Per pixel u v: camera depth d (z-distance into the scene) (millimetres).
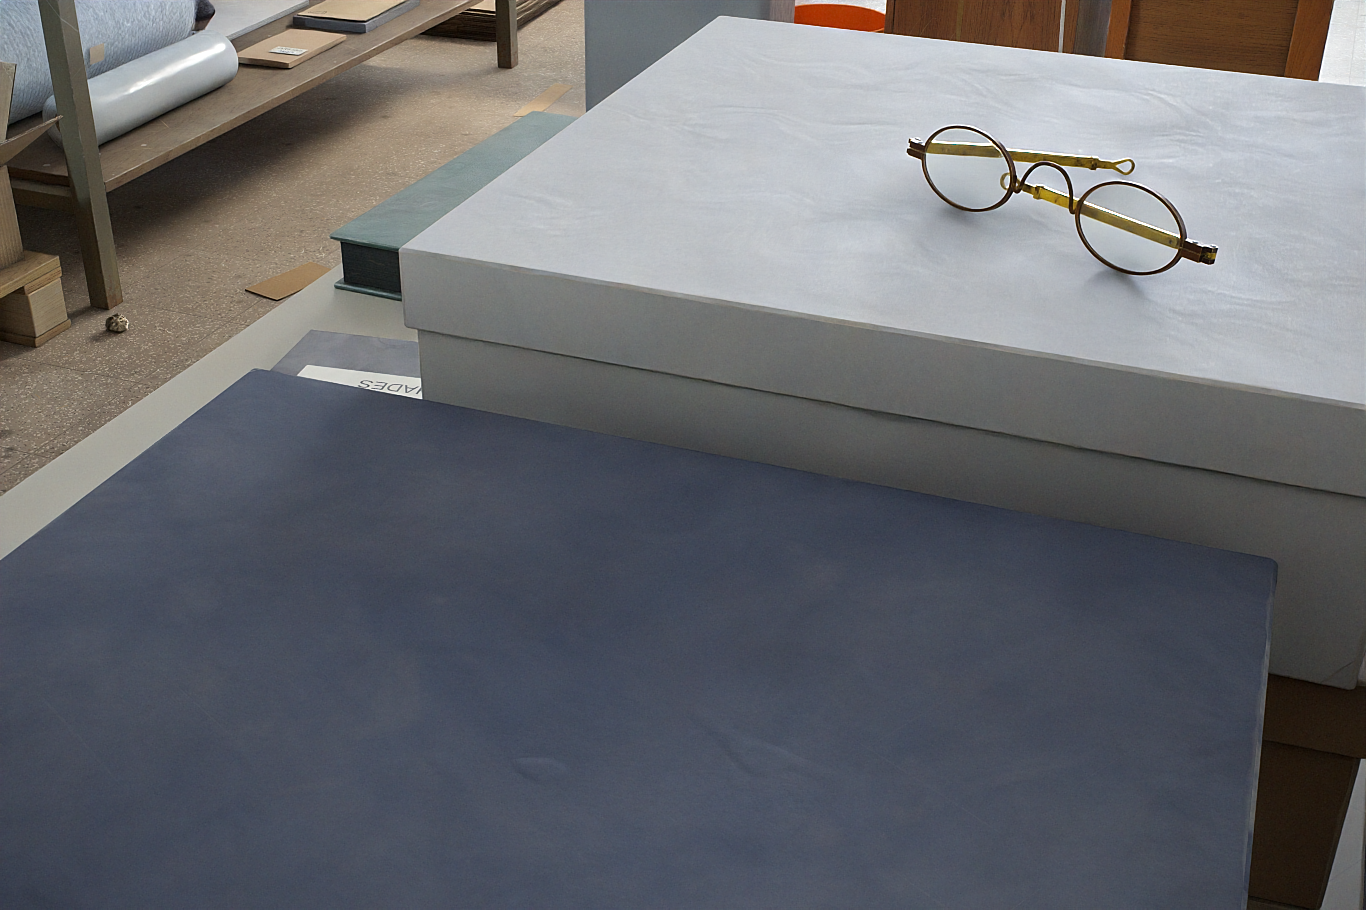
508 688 374
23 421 2554
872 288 495
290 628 393
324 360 1023
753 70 687
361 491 448
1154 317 480
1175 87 675
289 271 3061
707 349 494
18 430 2529
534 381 525
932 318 477
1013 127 628
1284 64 3267
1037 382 462
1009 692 376
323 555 420
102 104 2936
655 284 495
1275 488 455
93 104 2919
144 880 320
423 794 343
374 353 1033
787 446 503
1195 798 345
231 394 495
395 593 406
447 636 391
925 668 383
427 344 533
